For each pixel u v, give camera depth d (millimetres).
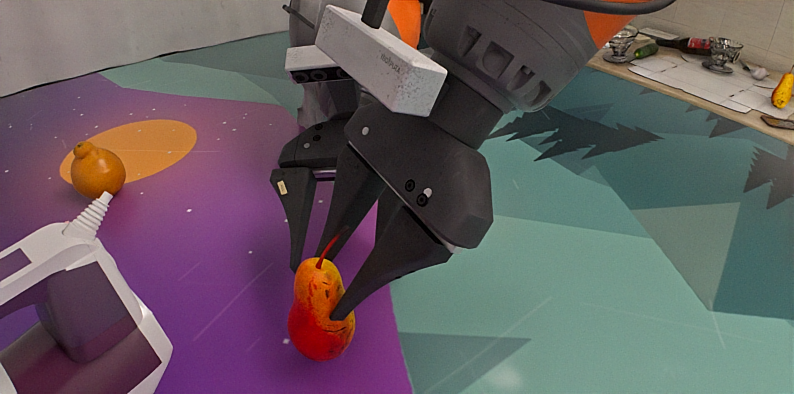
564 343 388
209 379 359
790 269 454
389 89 203
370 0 229
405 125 288
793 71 1409
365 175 314
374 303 428
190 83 919
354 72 225
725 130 739
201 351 381
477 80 255
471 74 255
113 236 509
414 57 203
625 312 415
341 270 464
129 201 568
